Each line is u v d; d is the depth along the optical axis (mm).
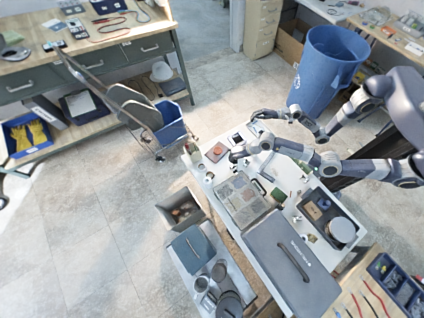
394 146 812
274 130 2007
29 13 1200
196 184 1645
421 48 1489
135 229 1433
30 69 1043
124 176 1625
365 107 776
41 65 1058
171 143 1590
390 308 674
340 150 1955
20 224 1383
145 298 1240
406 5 1720
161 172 1671
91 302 1207
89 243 1363
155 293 1257
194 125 1949
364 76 1958
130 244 1382
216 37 2741
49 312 1167
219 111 2069
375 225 1607
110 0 1227
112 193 1547
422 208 1720
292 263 604
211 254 824
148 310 1212
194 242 841
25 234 1356
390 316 663
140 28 1225
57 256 1309
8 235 1344
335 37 1700
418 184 585
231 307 766
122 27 1214
